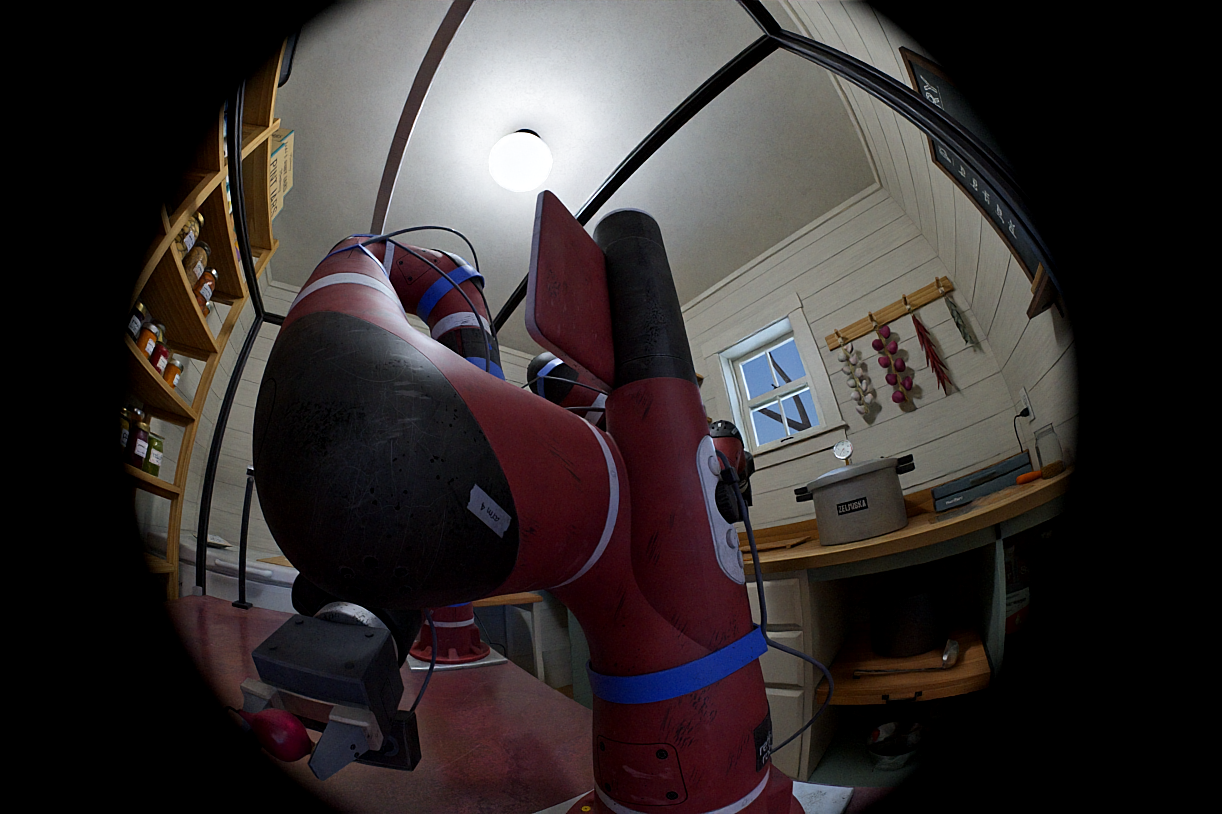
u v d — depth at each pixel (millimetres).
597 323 251
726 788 105
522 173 967
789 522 1322
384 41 540
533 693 465
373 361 106
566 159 1165
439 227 337
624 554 204
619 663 170
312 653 111
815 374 1346
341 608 157
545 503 148
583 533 177
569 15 606
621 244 301
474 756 252
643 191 1334
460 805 157
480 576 121
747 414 1747
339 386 93
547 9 578
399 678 153
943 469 822
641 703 147
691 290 1987
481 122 957
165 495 431
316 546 77
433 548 99
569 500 164
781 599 778
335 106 695
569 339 211
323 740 69
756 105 898
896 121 544
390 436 94
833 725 657
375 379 101
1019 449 560
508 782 210
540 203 238
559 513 157
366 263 228
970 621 500
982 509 430
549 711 397
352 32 452
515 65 763
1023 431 550
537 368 629
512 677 536
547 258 213
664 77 835
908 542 542
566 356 215
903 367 977
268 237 830
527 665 1682
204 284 525
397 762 126
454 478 107
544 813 158
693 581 180
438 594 108
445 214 1338
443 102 842
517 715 377
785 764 538
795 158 1098
